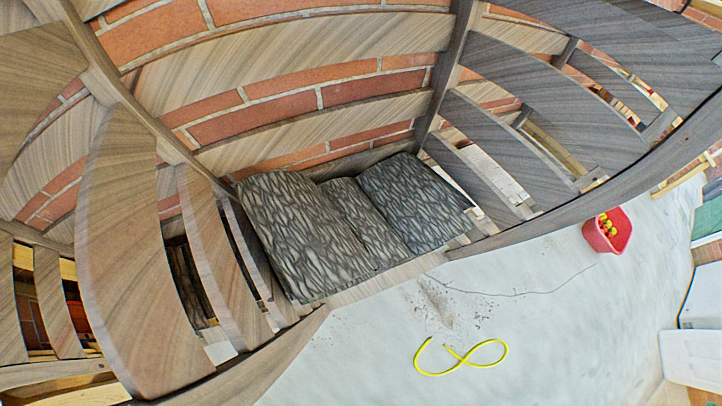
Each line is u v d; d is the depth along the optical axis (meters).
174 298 0.142
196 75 0.220
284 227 0.323
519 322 0.715
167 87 0.214
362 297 0.736
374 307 0.799
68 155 0.197
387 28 0.252
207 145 0.355
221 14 0.170
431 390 0.582
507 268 0.852
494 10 0.260
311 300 0.369
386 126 0.532
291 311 0.383
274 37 0.215
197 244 0.243
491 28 0.287
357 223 0.456
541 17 0.146
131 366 0.056
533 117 0.672
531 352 0.621
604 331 0.576
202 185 0.343
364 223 0.455
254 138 0.371
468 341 0.697
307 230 0.329
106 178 0.132
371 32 0.253
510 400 0.474
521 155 0.336
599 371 0.407
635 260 0.764
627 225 0.784
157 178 0.344
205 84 0.238
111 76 0.148
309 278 0.287
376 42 0.273
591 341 0.567
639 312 0.554
